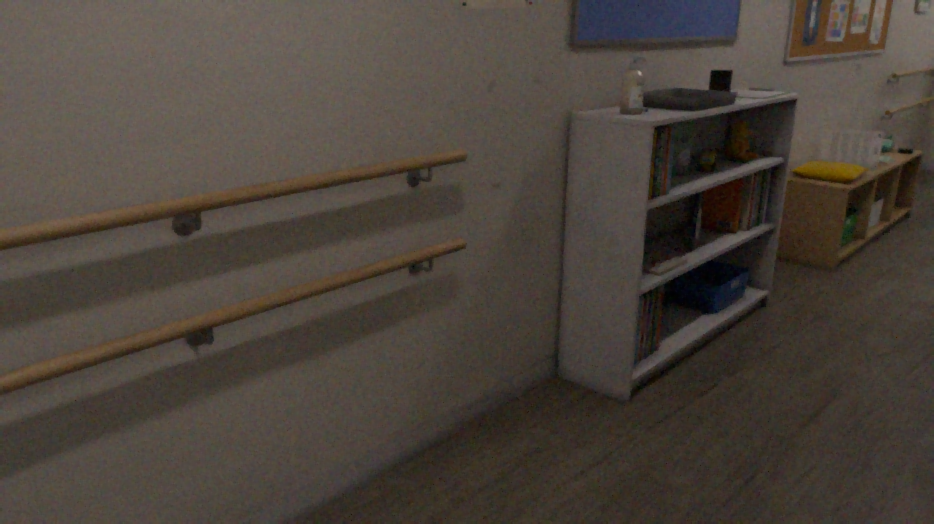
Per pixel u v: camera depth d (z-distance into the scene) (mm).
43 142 1261
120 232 1392
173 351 1526
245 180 1564
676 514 1917
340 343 1864
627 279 2356
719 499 1978
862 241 4060
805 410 2434
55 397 1369
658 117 2259
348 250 1817
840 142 4093
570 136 2377
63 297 1341
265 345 1694
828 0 3853
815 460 2158
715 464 2134
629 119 2224
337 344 1857
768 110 3105
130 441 1499
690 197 3120
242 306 1543
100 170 1341
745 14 3184
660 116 2283
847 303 3356
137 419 1500
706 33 2931
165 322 1499
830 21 3938
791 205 3839
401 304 1997
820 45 3910
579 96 2401
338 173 1653
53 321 1337
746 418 2381
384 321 1963
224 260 1568
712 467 2119
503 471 2091
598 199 2361
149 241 1437
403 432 2117
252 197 1498
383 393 2020
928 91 6022
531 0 2120
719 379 2637
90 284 1371
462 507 1936
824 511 1934
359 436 1987
